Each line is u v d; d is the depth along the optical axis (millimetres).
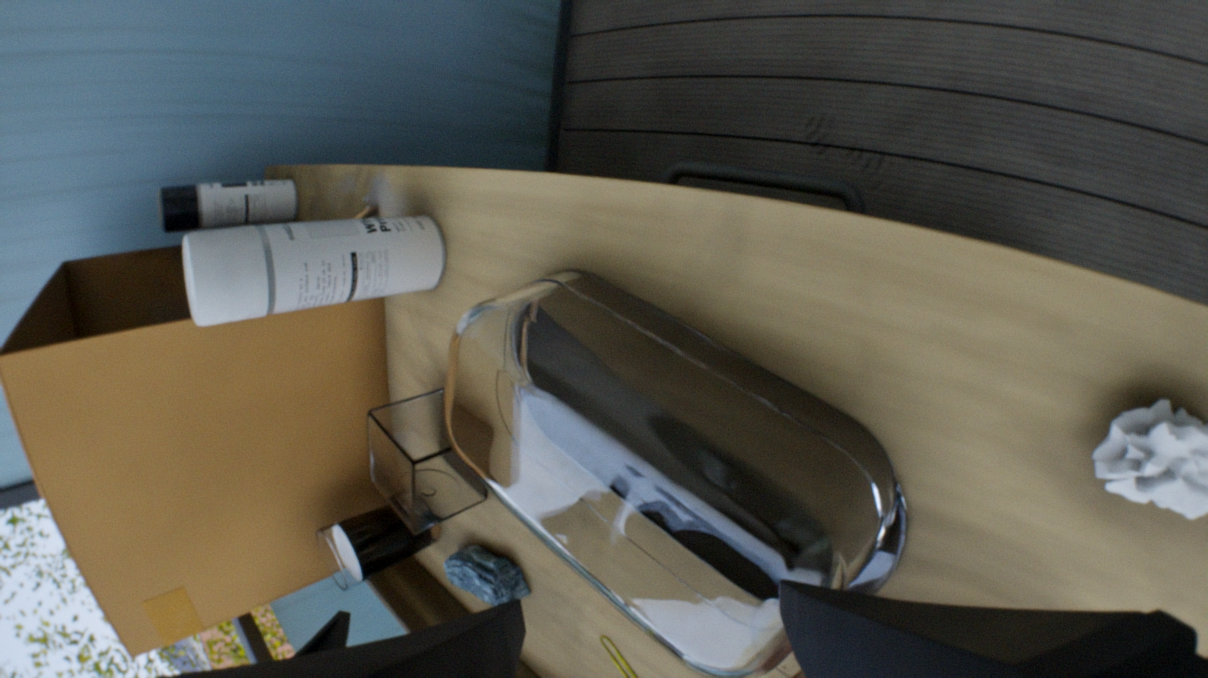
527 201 316
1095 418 134
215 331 354
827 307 205
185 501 357
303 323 418
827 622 78
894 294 184
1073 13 544
